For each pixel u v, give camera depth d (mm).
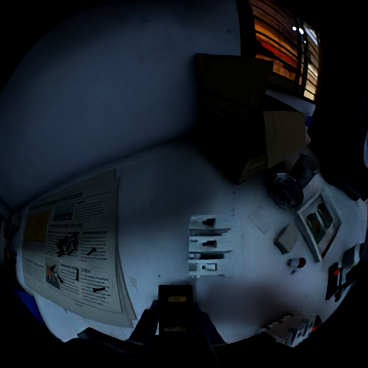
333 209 168
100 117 261
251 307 111
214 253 136
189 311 111
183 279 164
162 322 90
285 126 169
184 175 306
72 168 318
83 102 209
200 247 126
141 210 252
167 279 165
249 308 111
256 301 117
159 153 368
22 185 214
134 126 322
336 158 174
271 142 165
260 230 204
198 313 91
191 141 397
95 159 340
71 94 175
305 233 167
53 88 130
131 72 210
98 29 76
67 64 109
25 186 227
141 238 214
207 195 266
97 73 174
